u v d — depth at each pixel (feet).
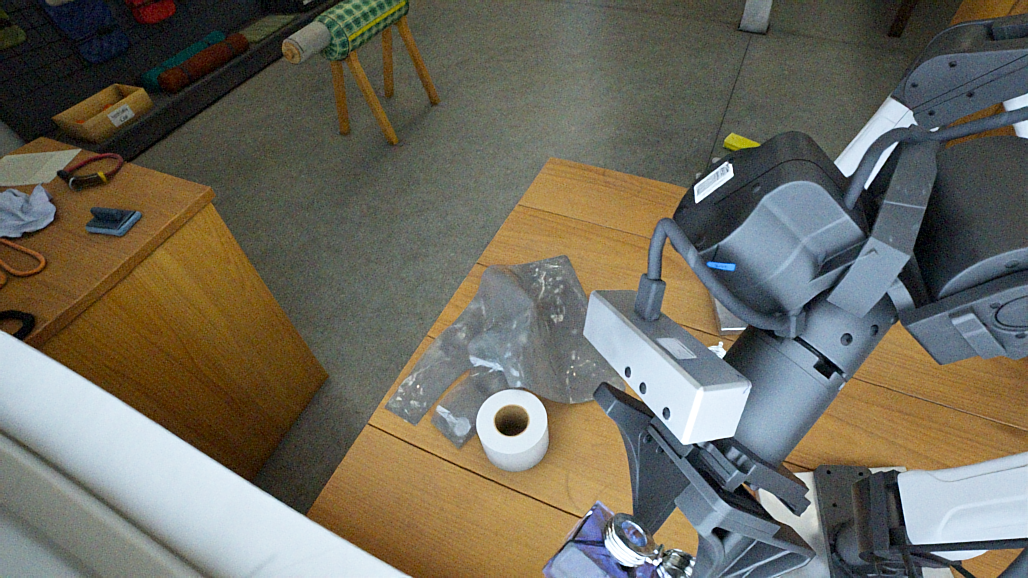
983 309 0.564
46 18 8.244
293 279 6.505
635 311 0.744
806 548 0.773
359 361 5.626
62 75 8.616
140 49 9.599
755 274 0.669
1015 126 1.415
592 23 10.976
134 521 1.342
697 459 0.715
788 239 0.640
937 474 1.269
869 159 0.591
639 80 9.167
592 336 0.803
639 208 3.013
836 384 0.743
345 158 8.177
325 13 6.783
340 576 1.231
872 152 0.592
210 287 3.783
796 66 9.327
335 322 6.001
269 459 4.925
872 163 0.590
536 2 12.016
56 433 1.538
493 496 2.002
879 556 1.359
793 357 0.741
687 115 8.329
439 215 7.082
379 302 6.153
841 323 0.720
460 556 1.859
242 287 4.083
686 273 2.672
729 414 0.592
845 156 1.825
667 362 0.616
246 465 4.656
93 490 1.406
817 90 8.722
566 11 11.520
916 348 2.277
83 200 3.542
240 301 4.102
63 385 1.659
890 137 0.614
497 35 10.846
